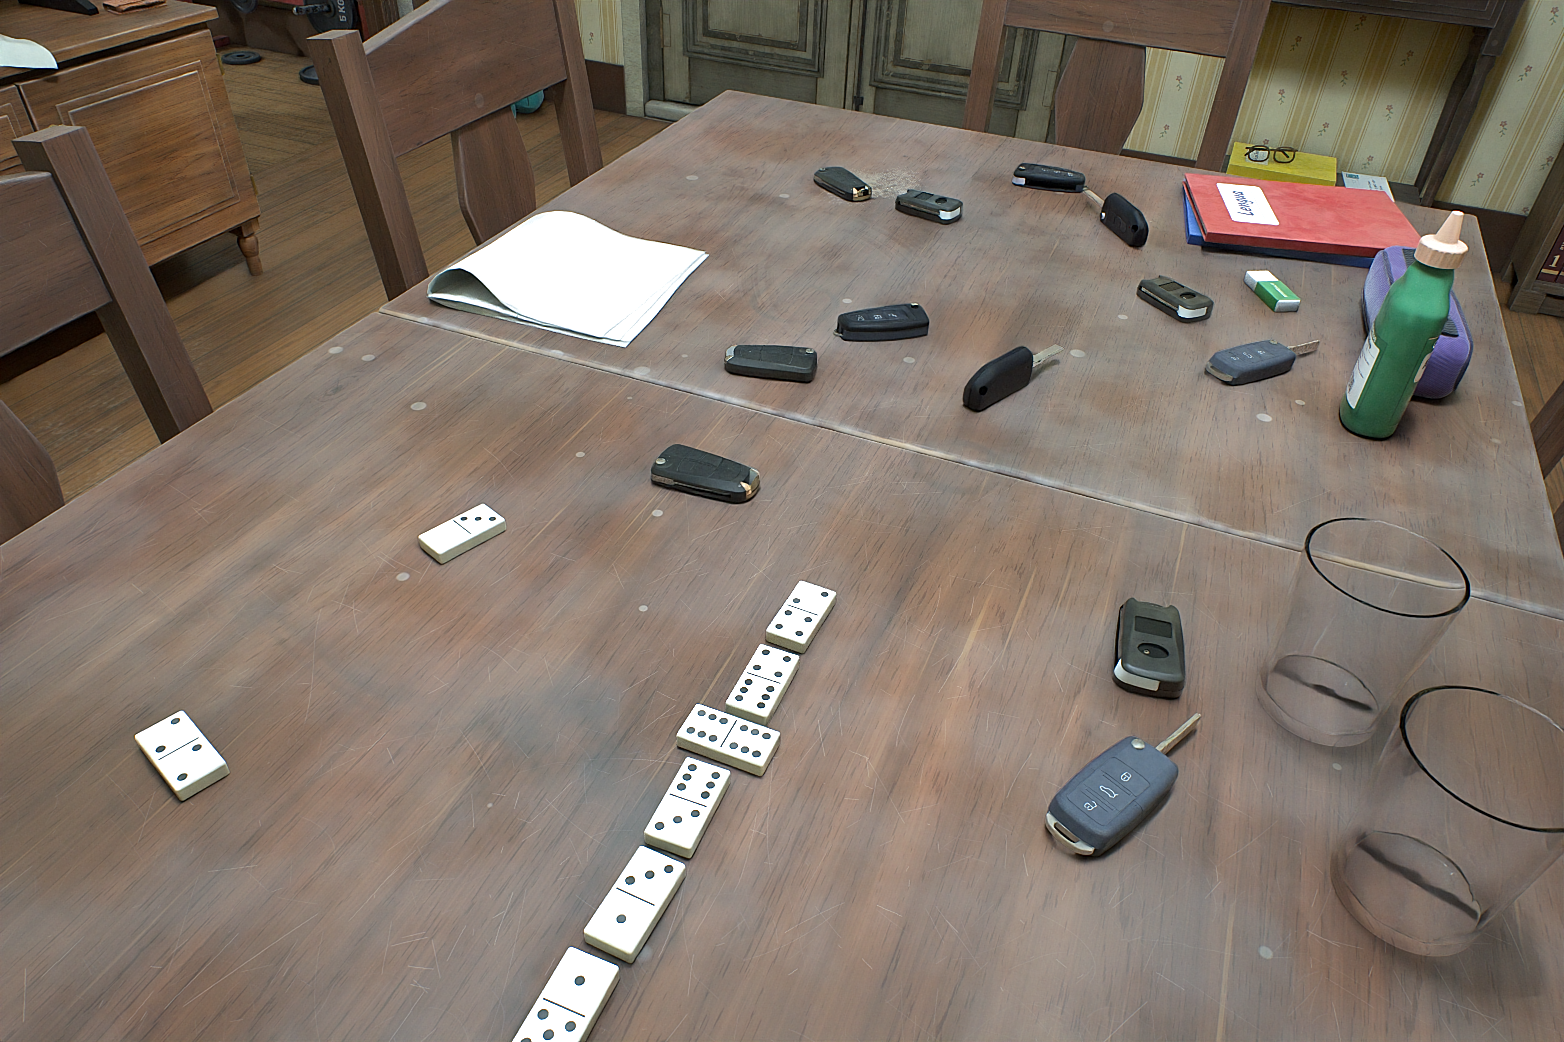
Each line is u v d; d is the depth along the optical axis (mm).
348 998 436
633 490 712
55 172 716
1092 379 849
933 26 3125
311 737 540
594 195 1108
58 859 481
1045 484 739
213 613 607
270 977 441
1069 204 1136
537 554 657
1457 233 718
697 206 1095
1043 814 519
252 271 2582
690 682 579
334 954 450
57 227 727
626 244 1007
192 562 640
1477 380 870
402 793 515
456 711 557
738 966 453
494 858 489
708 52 3431
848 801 521
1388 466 767
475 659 586
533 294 909
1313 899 488
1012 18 1488
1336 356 893
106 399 2143
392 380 810
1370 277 947
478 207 1136
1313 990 453
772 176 1168
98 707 550
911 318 888
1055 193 1159
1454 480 756
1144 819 519
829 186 1136
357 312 2466
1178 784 537
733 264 990
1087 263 1020
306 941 454
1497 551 694
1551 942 475
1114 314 939
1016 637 615
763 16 3303
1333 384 857
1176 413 813
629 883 471
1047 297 960
